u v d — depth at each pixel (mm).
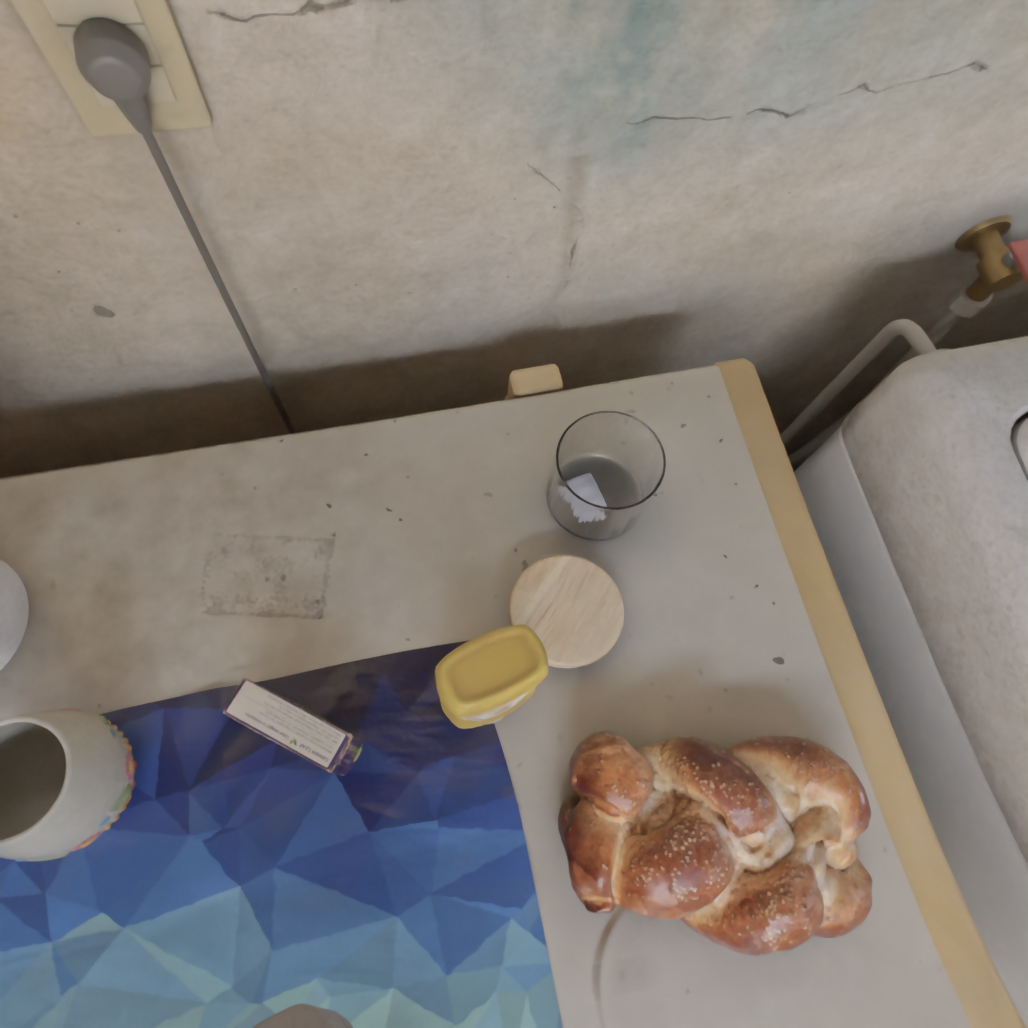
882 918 582
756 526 683
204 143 551
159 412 854
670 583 663
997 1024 565
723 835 539
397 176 610
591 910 544
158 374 789
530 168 629
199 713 612
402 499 683
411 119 564
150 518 670
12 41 474
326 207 625
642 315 861
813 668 641
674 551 673
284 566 658
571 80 562
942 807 736
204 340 752
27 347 716
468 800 596
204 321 726
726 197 710
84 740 524
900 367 688
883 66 615
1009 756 637
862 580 787
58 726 514
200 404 854
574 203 676
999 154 742
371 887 575
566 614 627
